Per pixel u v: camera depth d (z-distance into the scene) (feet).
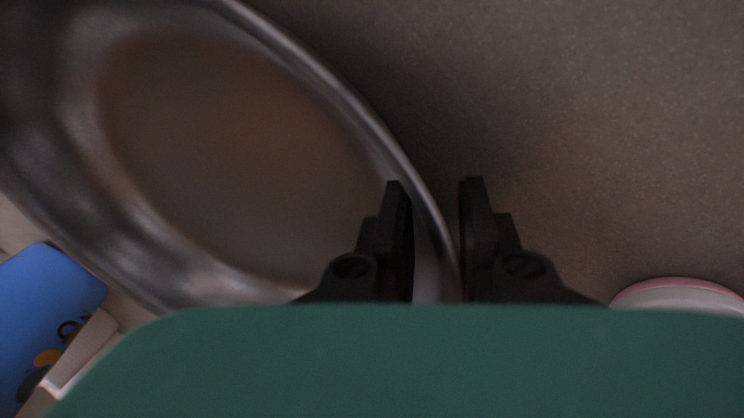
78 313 0.990
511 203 0.441
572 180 0.395
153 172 0.617
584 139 0.362
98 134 0.587
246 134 0.484
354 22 0.359
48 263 0.958
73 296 0.974
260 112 0.453
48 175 0.600
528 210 0.439
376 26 0.354
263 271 0.718
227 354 0.168
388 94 0.398
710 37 0.280
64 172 0.611
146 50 0.448
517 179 0.416
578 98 0.339
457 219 0.485
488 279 0.291
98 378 0.169
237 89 0.442
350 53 0.381
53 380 1.189
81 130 0.577
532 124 0.369
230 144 0.506
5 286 0.902
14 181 0.570
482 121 0.384
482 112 0.377
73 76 0.503
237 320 0.186
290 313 0.185
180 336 0.182
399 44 0.359
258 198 0.564
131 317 1.263
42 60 0.473
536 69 0.334
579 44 0.310
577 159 0.378
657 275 0.442
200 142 0.524
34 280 0.928
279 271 0.699
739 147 0.323
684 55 0.292
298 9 0.368
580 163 0.380
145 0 0.380
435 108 0.391
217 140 0.510
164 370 0.165
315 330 0.173
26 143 0.555
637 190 0.379
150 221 0.704
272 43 0.253
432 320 0.170
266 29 0.246
